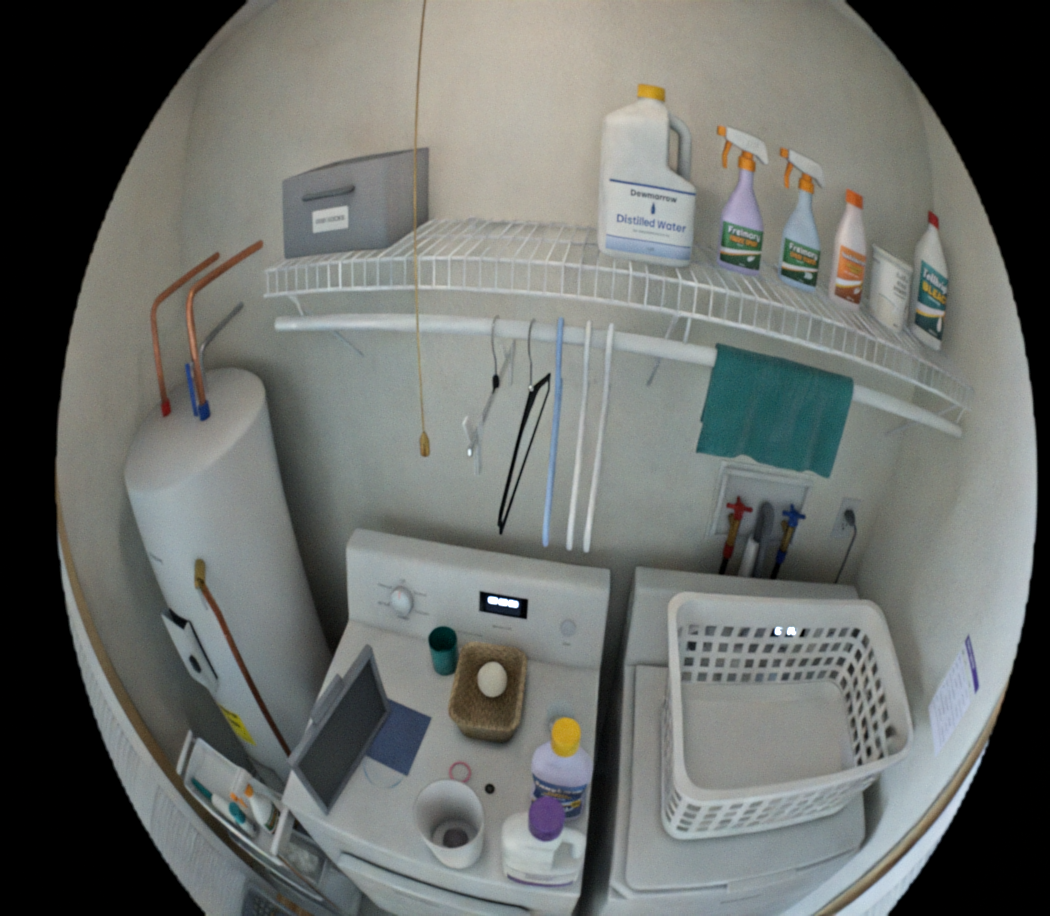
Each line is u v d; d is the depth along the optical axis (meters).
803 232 0.724
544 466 1.236
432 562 1.193
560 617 1.174
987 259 0.456
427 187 0.899
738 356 0.741
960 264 0.628
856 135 0.709
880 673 0.850
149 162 0.646
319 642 1.338
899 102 0.581
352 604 1.234
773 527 1.216
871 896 0.404
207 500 0.832
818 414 0.756
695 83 0.763
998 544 0.516
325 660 1.376
